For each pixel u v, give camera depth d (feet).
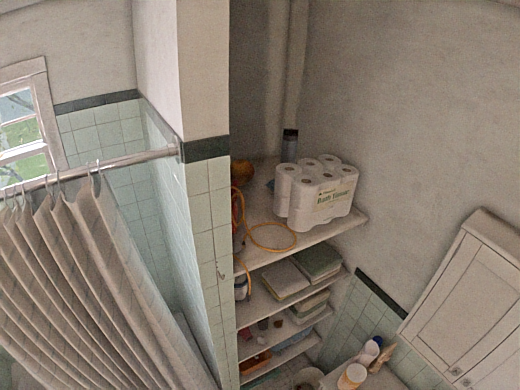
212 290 2.637
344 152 3.913
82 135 3.357
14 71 2.353
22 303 1.490
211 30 1.426
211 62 1.538
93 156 3.597
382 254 3.736
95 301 1.974
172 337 2.628
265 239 3.319
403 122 2.903
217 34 1.457
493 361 1.847
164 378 3.295
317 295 4.632
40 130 3.269
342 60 3.398
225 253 2.454
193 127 1.711
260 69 4.296
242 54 3.997
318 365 6.303
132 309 2.136
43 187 1.419
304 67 4.102
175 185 2.280
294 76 4.386
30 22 2.188
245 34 3.832
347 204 3.635
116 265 1.923
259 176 4.634
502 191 2.055
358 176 3.797
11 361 4.266
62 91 2.917
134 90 3.441
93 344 2.059
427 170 2.796
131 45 3.109
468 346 2.143
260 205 3.918
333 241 4.689
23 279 1.406
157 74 2.034
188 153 1.758
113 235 1.610
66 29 2.526
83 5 2.474
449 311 2.334
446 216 2.705
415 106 2.697
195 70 1.516
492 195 2.162
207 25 1.397
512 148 1.865
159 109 2.262
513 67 1.607
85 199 1.553
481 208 2.240
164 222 3.971
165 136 2.115
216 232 2.265
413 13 2.278
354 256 4.292
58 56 2.653
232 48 3.863
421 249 3.110
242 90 4.347
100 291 1.857
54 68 2.702
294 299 3.965
